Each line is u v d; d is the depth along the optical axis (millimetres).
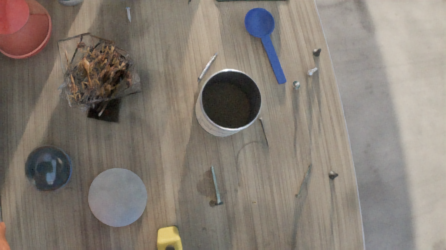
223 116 588
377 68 1547
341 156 596
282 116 617
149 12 673
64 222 565
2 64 643
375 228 1338
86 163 594
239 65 644
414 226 1331
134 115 618
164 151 600
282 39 659
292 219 566
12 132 607
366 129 1465
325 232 558
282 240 556
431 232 1316
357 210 568
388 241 1318
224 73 550
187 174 589
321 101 625
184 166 593
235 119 584
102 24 666
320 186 582
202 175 589
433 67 1551
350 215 565
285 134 608
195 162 595
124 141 605
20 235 557
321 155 597
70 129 610
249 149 601
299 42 657
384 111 1488
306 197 577
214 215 570
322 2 1641
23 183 582
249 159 596
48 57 647
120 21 667
